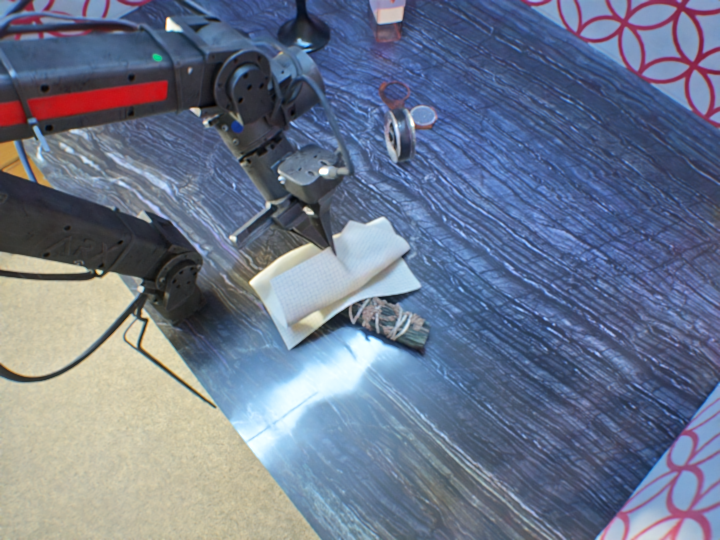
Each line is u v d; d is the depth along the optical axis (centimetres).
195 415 148.5
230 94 42.8
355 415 59.9
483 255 69.2
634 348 63.4
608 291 66.9
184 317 64.1
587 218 71.9
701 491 44.2
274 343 63.8
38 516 136.3
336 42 87.6
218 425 147.2
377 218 71.8
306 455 57.9
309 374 62.0
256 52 42.2
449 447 58.3
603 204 72.9
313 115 80.3
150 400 150.4
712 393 60.7
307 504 55.6
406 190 73.9
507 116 80.2
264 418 59.7
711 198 73.4
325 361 62.7
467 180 74.7
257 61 42.9
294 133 78.7
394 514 55.2
